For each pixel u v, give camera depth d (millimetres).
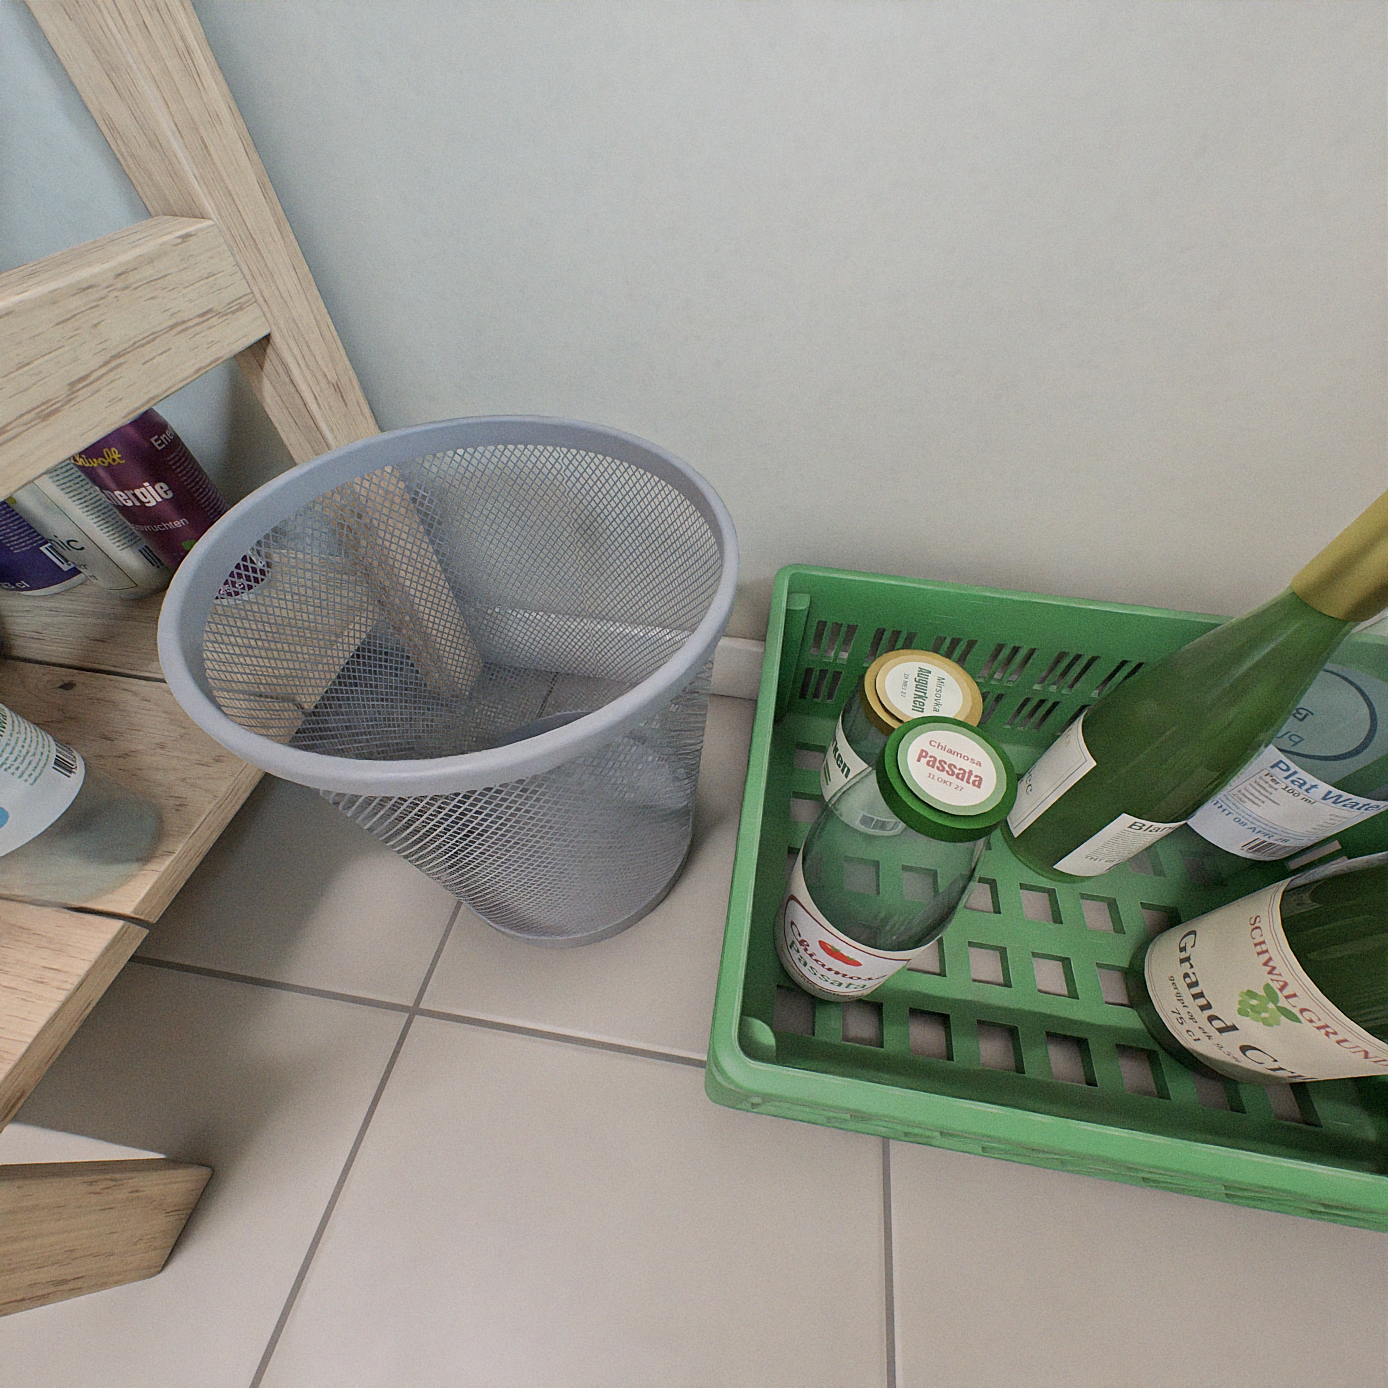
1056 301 271
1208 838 373
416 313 319
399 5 228
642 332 309
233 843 431
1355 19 197
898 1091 207
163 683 372
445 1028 361
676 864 395
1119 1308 295
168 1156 320
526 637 507
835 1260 302
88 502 364
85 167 288
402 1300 289
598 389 337
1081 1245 309
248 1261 295
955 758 203
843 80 226
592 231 277
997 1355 283
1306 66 206
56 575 407
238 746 172
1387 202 229
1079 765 351
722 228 268
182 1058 348
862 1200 317
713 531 262
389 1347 279
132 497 341
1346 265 246
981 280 269
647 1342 282
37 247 322
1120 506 344
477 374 341
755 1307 291
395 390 356
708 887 421
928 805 193
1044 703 448
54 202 303
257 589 419
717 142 246
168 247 230
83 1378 270
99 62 212
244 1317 283
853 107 231
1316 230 239
